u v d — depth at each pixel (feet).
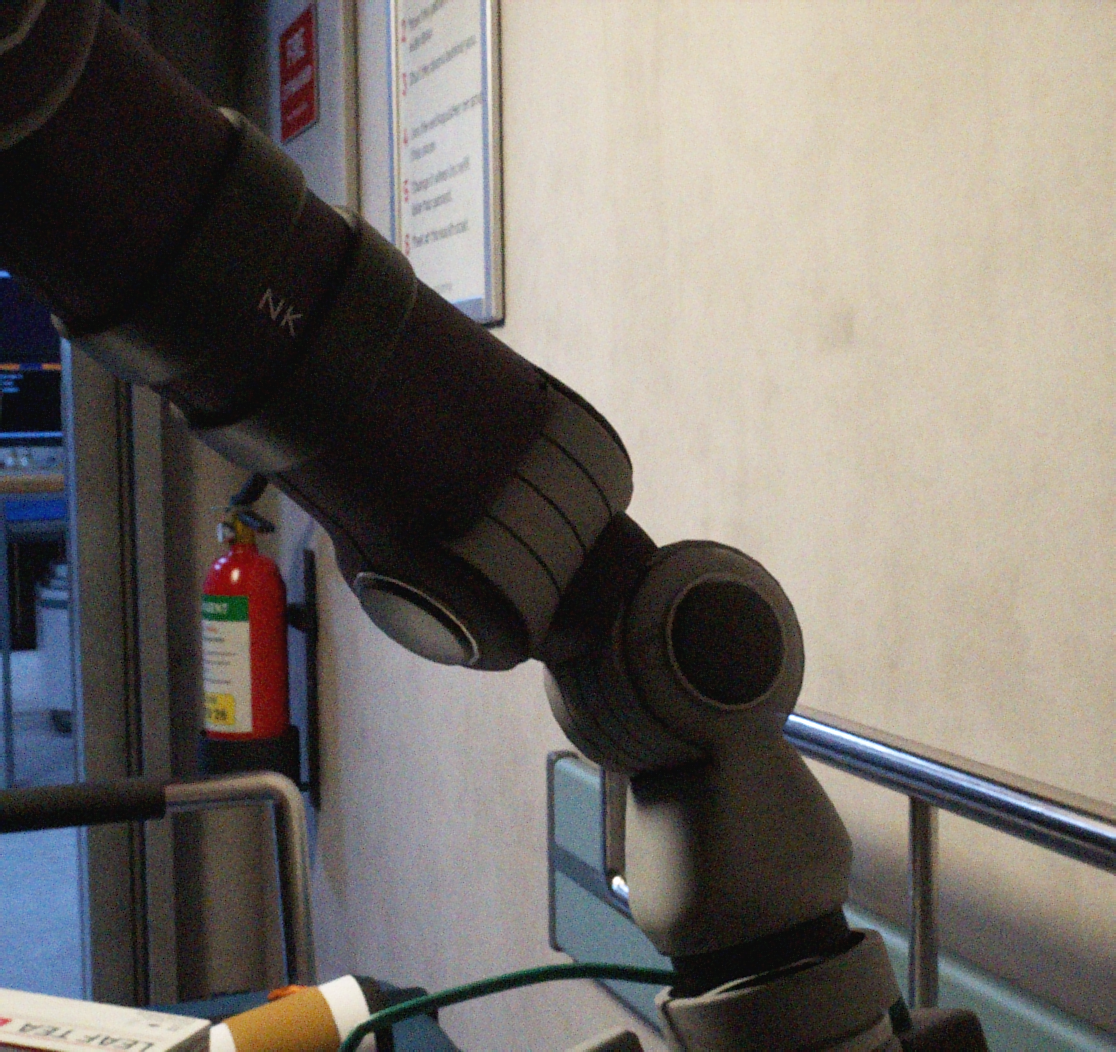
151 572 7.741
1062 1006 2.487
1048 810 1.910
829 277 3.033
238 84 8.064
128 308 0.846
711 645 1.016
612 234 3.944
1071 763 2.447
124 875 8.044
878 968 1.030
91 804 3.899
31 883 13.916
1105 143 2.330
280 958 7.935
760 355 3.287
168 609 8.086
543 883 4.543
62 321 0.890
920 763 2.153
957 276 2.666
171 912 7.864
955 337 2.677
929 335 2.745
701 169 3.497
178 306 0.851
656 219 3.713
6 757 15.890
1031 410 2.504
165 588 7.771
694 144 3.523
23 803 3.847
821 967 1.005
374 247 0.932
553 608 1.022
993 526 2.602
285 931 4.011
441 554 0.975
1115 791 2.360
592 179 4.045
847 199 2.966
